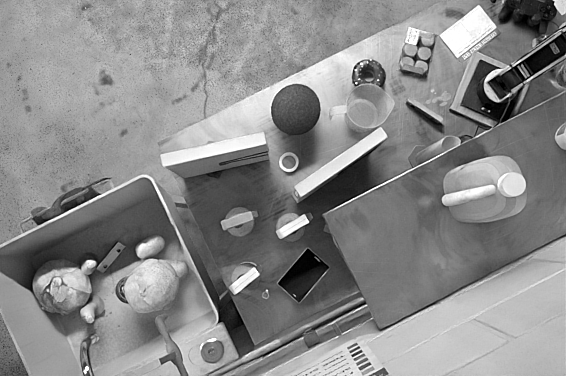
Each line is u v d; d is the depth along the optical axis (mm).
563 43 1481
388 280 1297
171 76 2751
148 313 2125
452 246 1303
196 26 2770
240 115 1829
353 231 1305
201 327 1887
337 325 1596
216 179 1813
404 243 1303
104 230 2147
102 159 2719
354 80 1805
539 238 1306
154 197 2157
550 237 1306
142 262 2139
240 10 2778
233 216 1559
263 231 1801
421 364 954
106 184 2710
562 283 1001
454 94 1838
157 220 2151
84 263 2022
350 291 1789
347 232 1304
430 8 1859
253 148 1523
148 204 2155
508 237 1306
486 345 892
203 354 1804
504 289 1137
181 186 1810
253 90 2749
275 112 1686
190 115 2738
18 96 2739
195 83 2749
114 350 2114
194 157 1496
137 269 1960
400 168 1819
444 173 1316
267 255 1796
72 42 2761
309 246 1799
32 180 2709
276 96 1691
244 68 2756
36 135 2726
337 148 1823
